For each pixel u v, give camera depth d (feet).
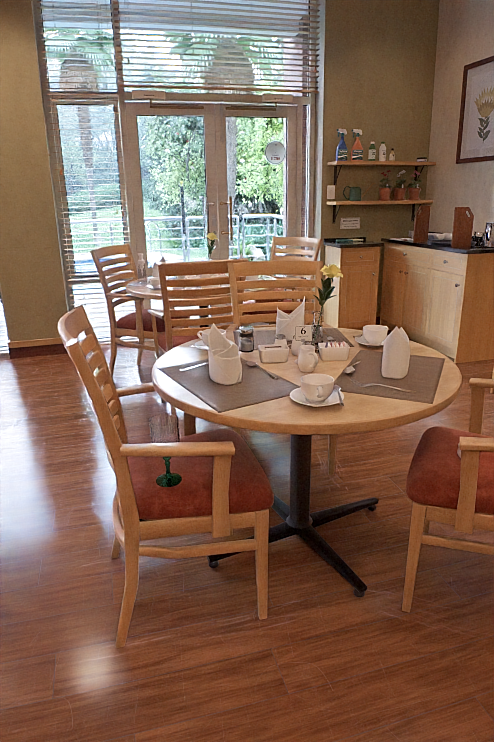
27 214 13.305
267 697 4.420
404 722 4.159
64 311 14.329
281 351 5.746
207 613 5.366
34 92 12.474
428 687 4.463
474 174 13.908
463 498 4.577
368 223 15.922
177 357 6.080
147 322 11.457
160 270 8.617
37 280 13.882
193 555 4.829
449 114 14.588
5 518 7.042
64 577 5.912
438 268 13.398
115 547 6.161
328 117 14.578
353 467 8.224
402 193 15.369
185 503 4.704
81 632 5.138
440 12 14.375
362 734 4.075
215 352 5.369
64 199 14.035
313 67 14.620
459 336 12.923
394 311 15.728
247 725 4.176
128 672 4.684
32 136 12.769
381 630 5.095
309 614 5.324
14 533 6.717
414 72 14.814
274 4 15.729
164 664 4.765
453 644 4.898
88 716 4.264
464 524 4.655
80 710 4.317
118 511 5.362
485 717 4.167
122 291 12.285
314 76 14.366
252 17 13.520
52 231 13.598
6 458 8.713
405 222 16.244
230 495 4.769
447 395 4.771
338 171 15.153
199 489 4.805
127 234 14.771
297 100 14.796
